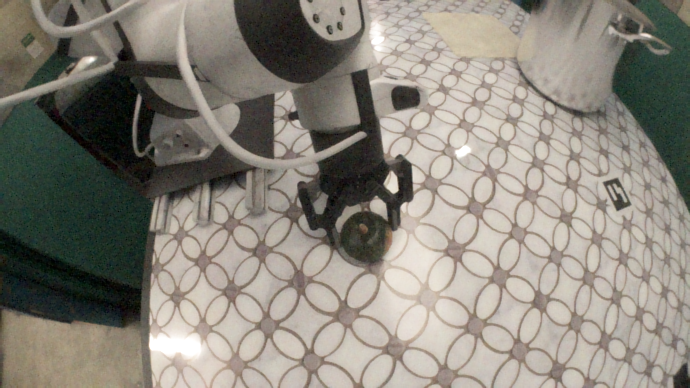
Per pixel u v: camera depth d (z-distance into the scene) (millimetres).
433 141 448
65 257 480
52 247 436
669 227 292
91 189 630
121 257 735
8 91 251
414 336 312
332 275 362
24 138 341
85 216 591
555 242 337
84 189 597
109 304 1024
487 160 418
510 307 308
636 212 327
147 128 1210
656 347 205
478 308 316
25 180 353
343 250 377
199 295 366
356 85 199
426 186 409
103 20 76
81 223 569
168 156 456
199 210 409
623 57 267
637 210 328
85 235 580
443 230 373
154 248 414
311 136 252
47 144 434
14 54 1200
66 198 514
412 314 325
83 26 71
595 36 274
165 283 380
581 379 233
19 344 1009
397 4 755
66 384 898
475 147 433
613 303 270
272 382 300
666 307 229
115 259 702
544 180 388
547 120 449
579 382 232
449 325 312
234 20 93
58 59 2158
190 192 461
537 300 304
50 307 649
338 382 294
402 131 465
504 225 363
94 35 98
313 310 342
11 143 294
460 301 324
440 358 293
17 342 1017
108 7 98
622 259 297
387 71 555
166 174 446
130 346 1059
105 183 702
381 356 305
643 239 300
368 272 359
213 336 335
